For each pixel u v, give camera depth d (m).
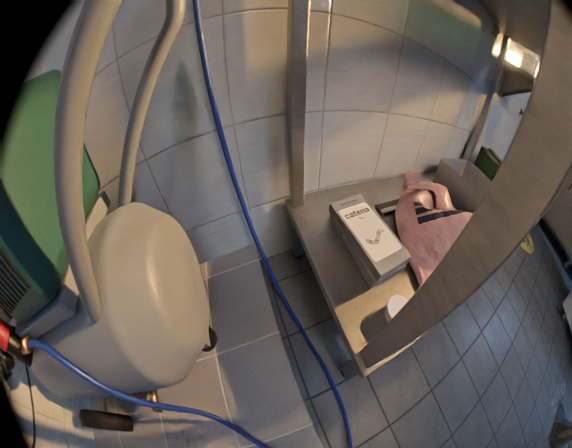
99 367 0.097
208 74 0.178
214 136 0.301
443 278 0.110
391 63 0.309
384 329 0.202
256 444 0.274
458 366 0.448
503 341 0.478
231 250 0.534
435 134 0.527
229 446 0.269
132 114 0.108
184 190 0.342
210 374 0.349
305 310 0.540
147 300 0.141
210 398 0.320
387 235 0.380
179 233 0.239
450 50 0.286
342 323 0.321
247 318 0.433
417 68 0.328
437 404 0.392
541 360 0.395
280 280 0.588
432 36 0.254
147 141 0.227
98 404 0.201
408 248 0.418
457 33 0.239
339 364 0.462
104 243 0.113
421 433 0.351
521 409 0.310
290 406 0.335
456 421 0.354
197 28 0.120
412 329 0.154
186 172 0.318
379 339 0.218
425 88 0.380
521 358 0.425
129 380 0.124
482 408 0.359
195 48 0.166
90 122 0.116
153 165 0.265
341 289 0.357
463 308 0.560
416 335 0.149
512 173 0.050
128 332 0.119
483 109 0.464
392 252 0.357
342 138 0.431
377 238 0.374
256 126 0.328
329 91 0.330
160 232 0.181
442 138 0.553
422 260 0.403
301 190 0.443
